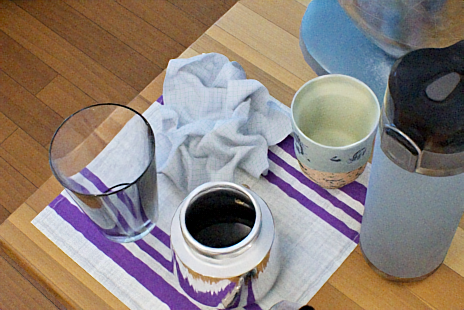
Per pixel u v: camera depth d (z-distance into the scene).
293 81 0.857
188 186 0.775
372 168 0.632
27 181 1.867
